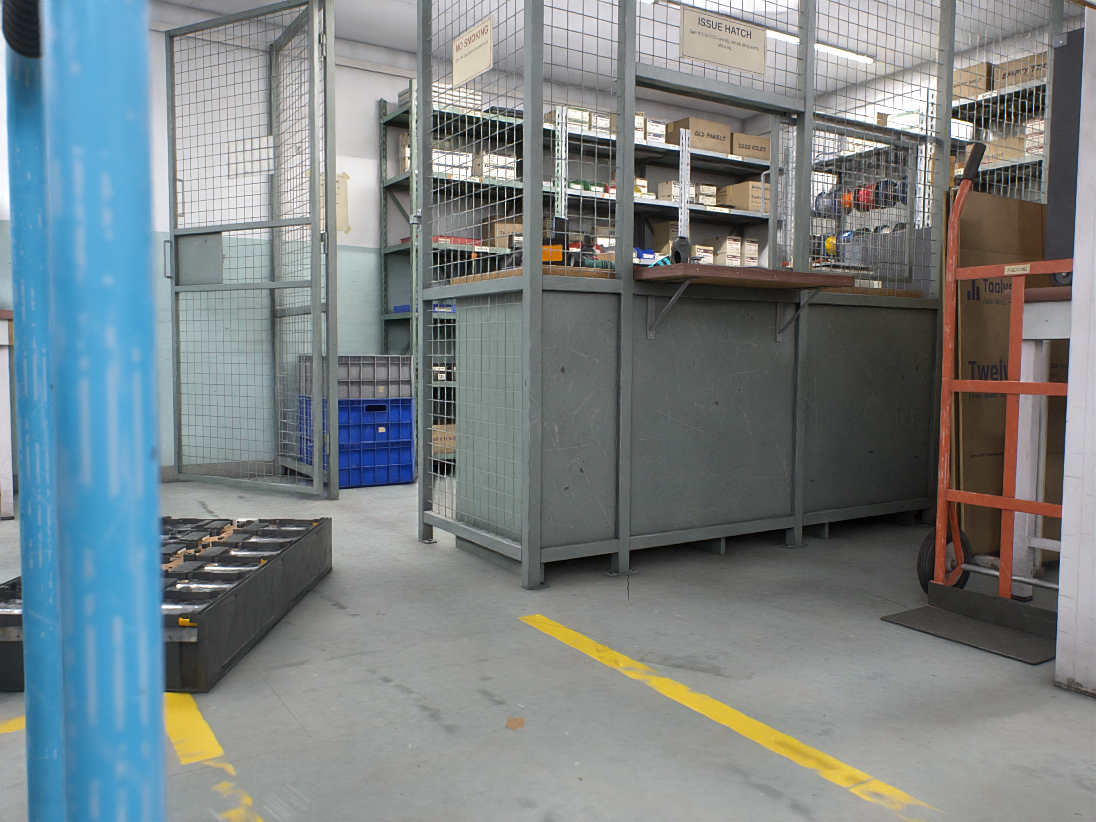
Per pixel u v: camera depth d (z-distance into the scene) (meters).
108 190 0.223
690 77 2.631
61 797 0.679
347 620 2.148
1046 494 2.671
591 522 2.552
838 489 3.117
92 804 0.231
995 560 2.709
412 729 1.532
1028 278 2.924
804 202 2.917
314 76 3.718
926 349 3.337
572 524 2.517
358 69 4.737
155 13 4.199
